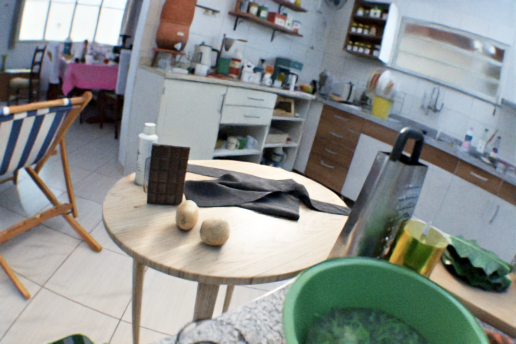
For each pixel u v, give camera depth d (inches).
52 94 129.33
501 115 79.26
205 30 87.33
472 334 9.22
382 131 93.04
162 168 20.64
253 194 26.43
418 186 15.63
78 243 54.25
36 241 49.33
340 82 126.65
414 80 102.56
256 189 27.40
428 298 12.03
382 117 93.70
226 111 83.60
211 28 88.43
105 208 19.08
